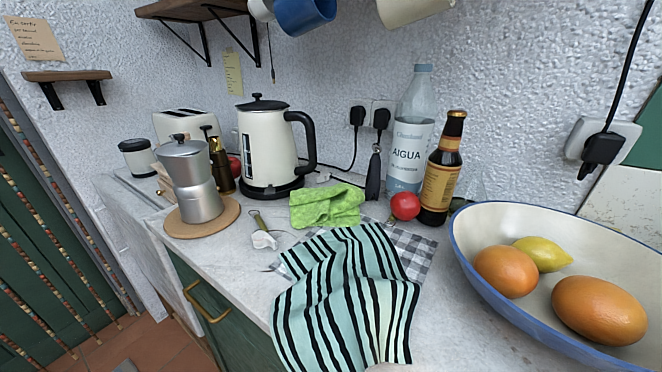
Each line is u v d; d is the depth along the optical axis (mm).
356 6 532
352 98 627
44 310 926
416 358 265
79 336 1044
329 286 342
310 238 443
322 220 469
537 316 297
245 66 814
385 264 385
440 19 454
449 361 262
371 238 439
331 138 722
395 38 511
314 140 535
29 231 836
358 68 585
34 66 641
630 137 347
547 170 450
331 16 417
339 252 374
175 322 1150
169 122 719
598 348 263
